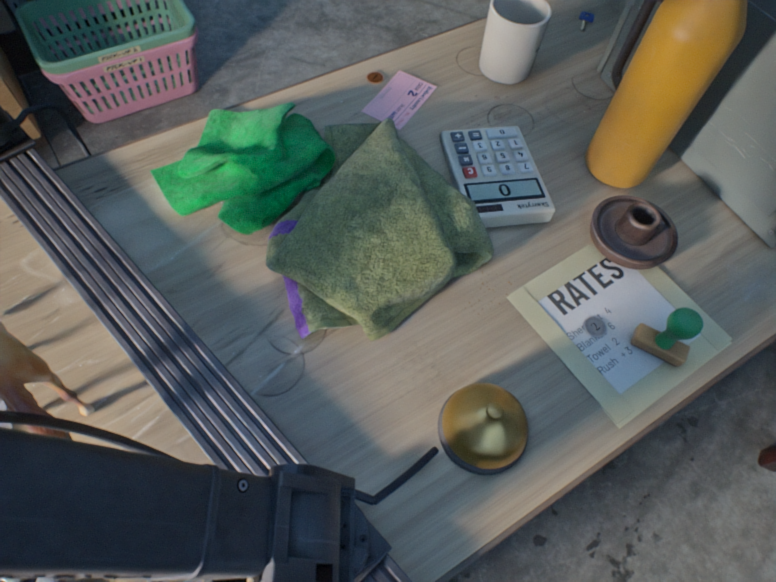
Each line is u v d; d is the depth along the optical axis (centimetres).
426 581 45.0
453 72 77.4
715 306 60.2
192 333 52.7
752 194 63.6
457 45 80.5
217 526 27.8
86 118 190.9
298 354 54.5
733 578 130.8
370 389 53.1
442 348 55.7
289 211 63.4
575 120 73.9
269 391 52.4
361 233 56.3
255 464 46.9
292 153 63.0
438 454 50.3
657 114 57.8
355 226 56.6
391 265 55.4
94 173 64.5
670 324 51.5
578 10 86.7
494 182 64.5
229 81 207.5
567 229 64.4
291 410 51.6
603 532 134.1
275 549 29.6
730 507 138.9
